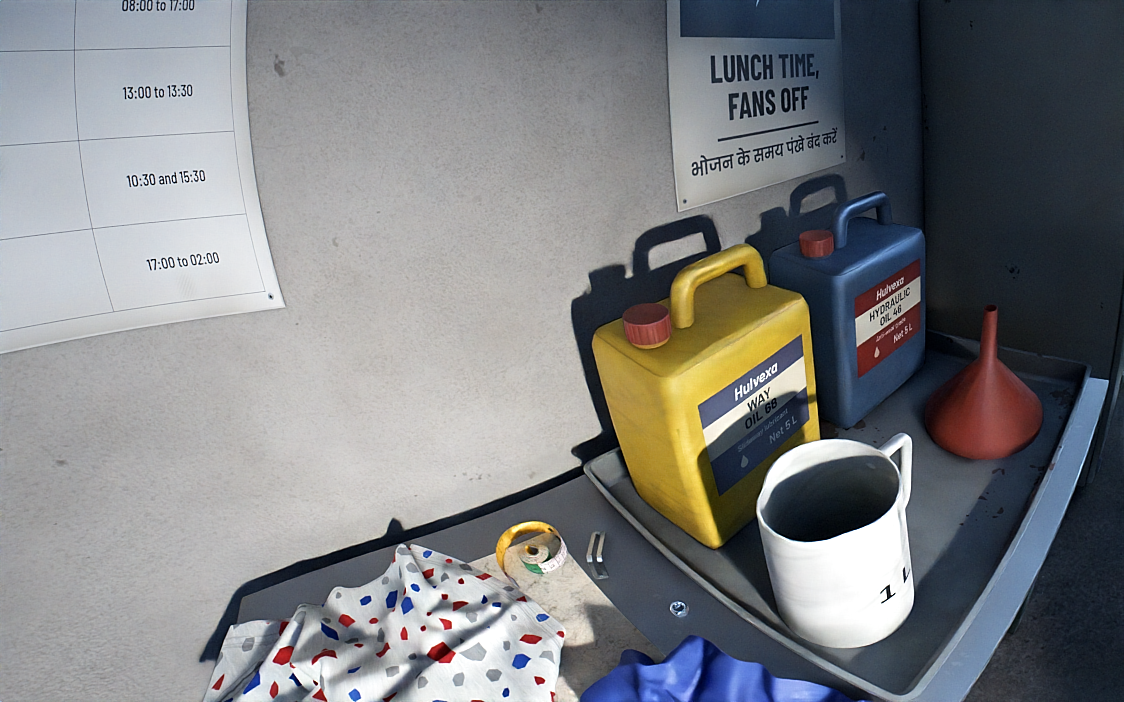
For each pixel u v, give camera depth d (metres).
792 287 0.541
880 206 0.654
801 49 0.779
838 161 0.851
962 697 0.146
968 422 0.461
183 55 0.129
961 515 0.355
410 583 0.130
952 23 1.067
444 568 0.174
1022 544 0.306
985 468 0.421
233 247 0.154
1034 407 0.481
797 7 0.773
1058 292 0.931
